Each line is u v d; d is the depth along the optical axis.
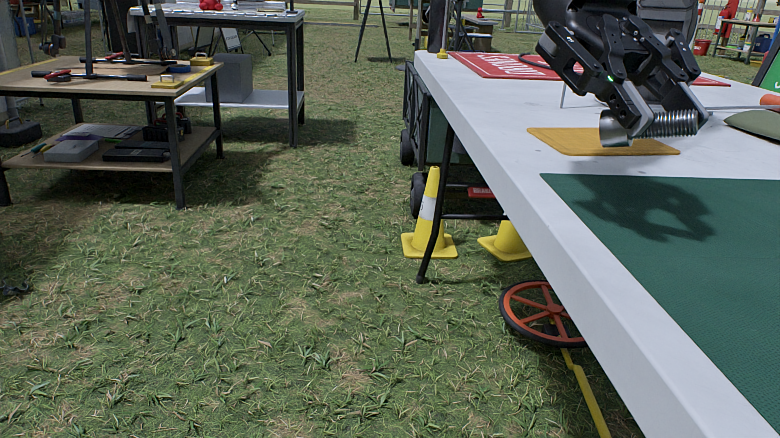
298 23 3.161
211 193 2.469
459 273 1.896
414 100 2.509
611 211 0.501
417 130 2.300
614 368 0.345
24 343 1.436
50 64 2.487
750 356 0.308
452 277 1.868
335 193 2.542
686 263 0.411
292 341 1.500
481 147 0.721
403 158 2.929
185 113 3.607
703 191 0.564
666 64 0.424
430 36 1.545
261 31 9.442
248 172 2.752
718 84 1.237
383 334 1.549
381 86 5.145
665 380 0.290
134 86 2.119
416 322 1.611
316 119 3.839
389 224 2.248
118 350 1.430
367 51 7.425
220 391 1.308
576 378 1.413
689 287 0.377
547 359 1.480
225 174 2.669
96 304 1.619
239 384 1.333
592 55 0.430
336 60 6.613
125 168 2.221
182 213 2.252
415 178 2.253
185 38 6.679
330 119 3.858
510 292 1.645
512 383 1.384
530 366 1.449
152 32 2.334
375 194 2.554
